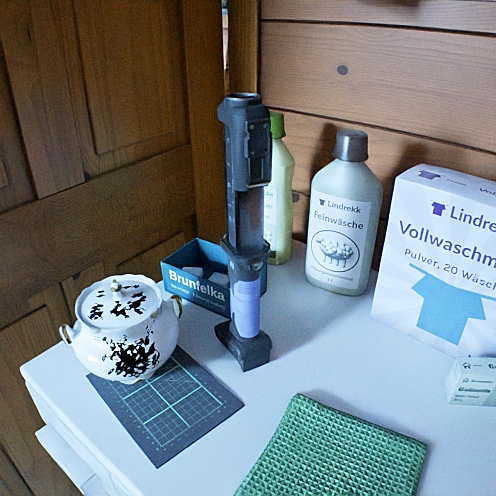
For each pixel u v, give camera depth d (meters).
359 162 0.589
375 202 0.594
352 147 0.570
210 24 0.780
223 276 0.710
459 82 0.592
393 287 0.587
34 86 0.563
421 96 0.640
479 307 0.503
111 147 0.714
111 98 0.678
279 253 0.752
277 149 0.668
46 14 0.537
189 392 0.519
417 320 0.580
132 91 0.706
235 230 0.461
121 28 0.643
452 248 0.500
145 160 0.778
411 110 0.661
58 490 0.878
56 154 0.630
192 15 0.738
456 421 0.469
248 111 0.380
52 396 0.511
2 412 0.701
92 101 0.652
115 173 0.733
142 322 0.477
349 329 0.619
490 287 0.483
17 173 0.601
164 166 0.820
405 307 0.586
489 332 0.506
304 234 0.932
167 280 0.688
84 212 0.709
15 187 0.606
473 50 0.559
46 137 0.607
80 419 0.482
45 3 0.530
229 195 0.451
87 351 0.482
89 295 0.522
